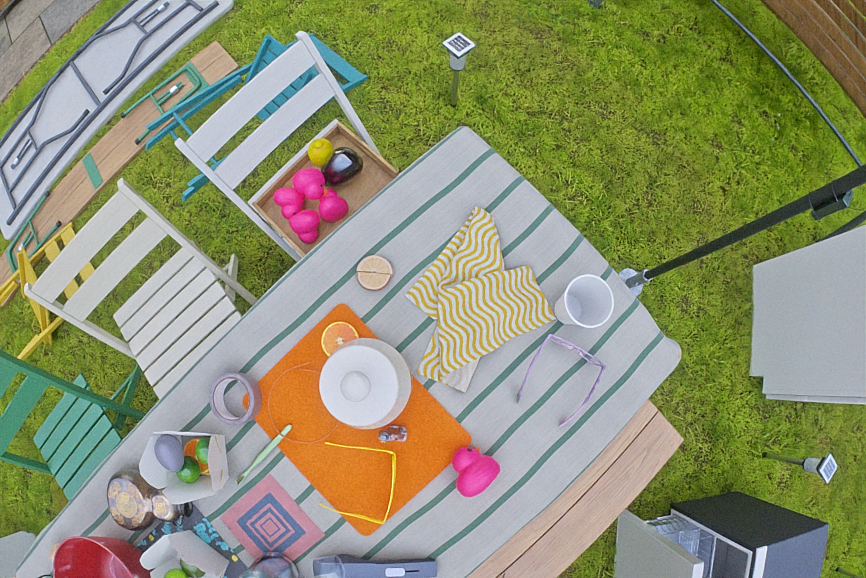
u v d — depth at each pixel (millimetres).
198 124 1736
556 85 1769
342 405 614
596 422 818
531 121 1731
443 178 890
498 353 841
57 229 1638
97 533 768
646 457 1098
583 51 1803
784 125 1776
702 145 1739
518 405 826
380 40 1796
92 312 1599
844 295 1085
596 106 1752
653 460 1097
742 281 1633
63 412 1108
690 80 1778
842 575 1407
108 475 786
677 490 1509
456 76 1518
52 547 720
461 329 843
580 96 1747
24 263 1453
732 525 1156
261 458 797
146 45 1774
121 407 1189
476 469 740
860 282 1012
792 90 1811
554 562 1055
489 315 829
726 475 1510
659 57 1797
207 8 1771
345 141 1229
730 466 1528
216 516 786
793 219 1695
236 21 1812
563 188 1671
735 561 1361
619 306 851
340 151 1114
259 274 1614
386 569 740
